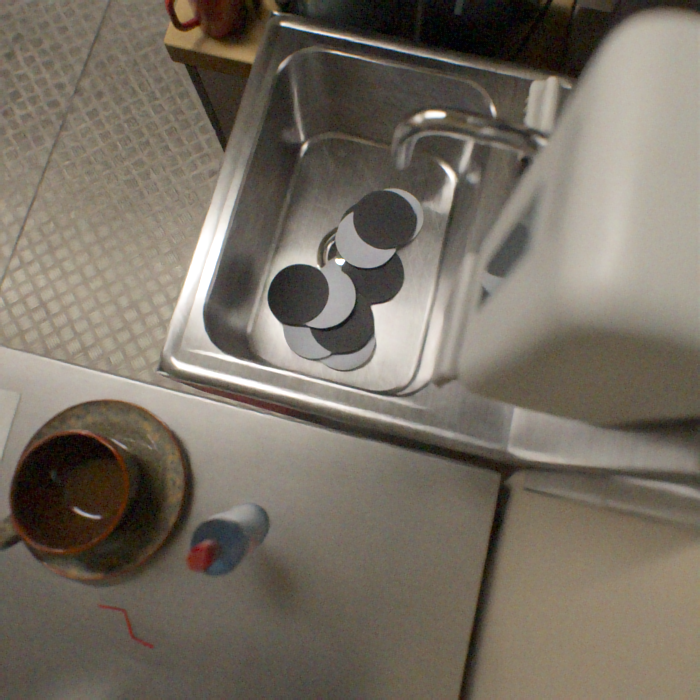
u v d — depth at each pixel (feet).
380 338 2.081
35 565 1.525
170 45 2.334
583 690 0.934
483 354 0.727
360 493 1.559
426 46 1.819
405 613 1.498
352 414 1.589
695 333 0.417
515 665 1.264
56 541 1.378
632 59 0.458
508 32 2.332
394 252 2.119
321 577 1.517
